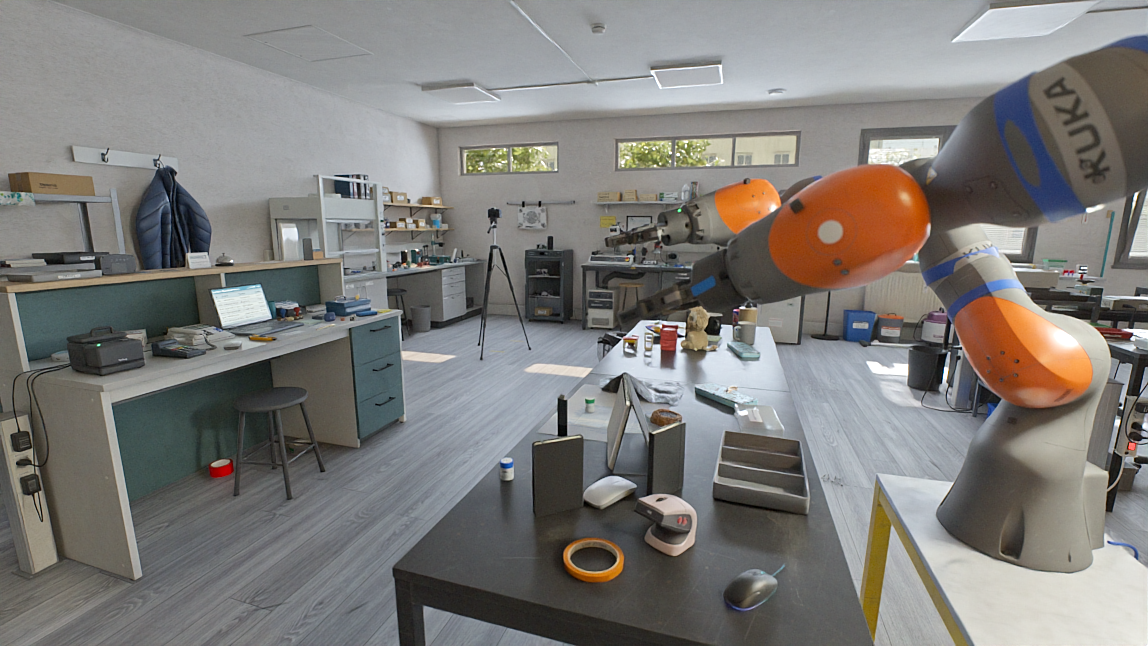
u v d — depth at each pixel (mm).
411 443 2953
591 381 1702
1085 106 402
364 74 4602
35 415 1781
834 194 520
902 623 1612
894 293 5654
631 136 6333
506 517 904
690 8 3182
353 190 5313
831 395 3830
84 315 2069
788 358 4911
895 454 2830
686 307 671
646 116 6236
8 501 1756
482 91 5051
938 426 3232
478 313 7235
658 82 4706
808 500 908
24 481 1736
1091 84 402
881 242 500
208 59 3987
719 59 4152
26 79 2957
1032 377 844
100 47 3298
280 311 2721
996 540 921
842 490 2441
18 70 2920
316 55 4075
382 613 1651
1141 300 3193
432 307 6252
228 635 1552
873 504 1252
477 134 6952
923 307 5591
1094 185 418
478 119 6557
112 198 3094
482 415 3398
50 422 1759
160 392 2374
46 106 3055
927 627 1595
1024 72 4375
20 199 2675
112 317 2166
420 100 5564
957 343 3924
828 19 3325
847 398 3763
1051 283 3260
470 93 5137
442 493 2402
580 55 4079
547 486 902
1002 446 934
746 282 603
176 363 1893
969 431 3151
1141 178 410
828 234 524
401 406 3194
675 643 643
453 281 6397
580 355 4992
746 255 591
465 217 7230
